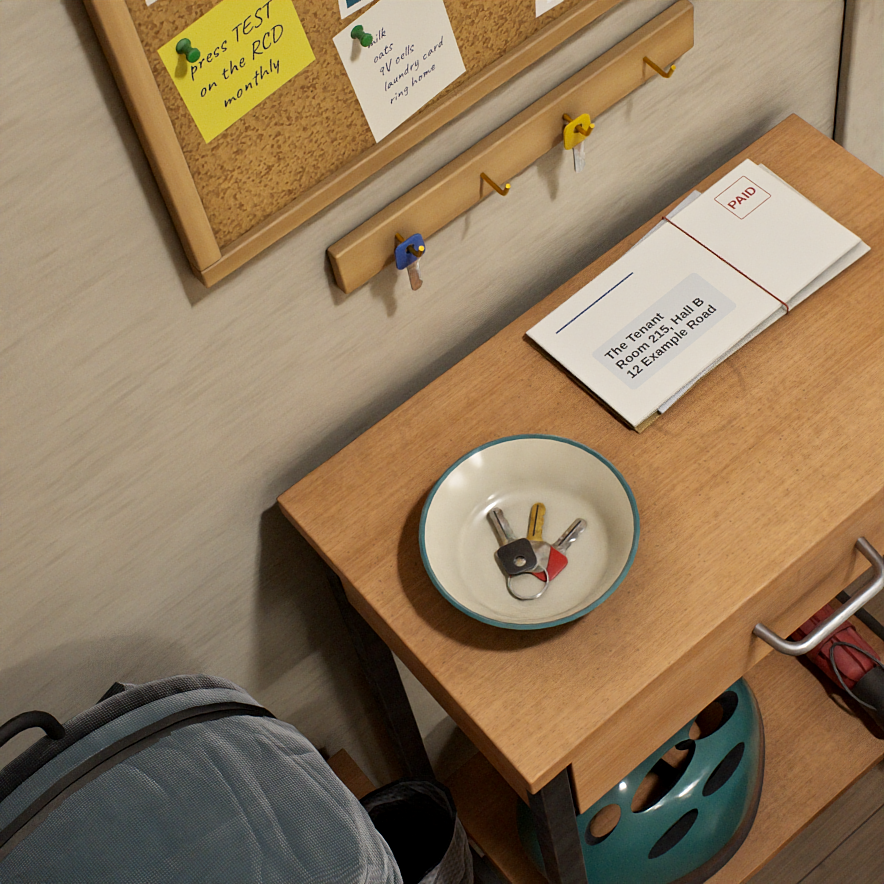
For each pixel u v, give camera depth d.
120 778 1.033
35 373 0.974
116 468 1.075
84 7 0.838
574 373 1.194
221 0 0.878
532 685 1.077
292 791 1.066
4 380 0.962
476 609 1.076
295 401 1.155
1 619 1.095
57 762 1.044
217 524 1.185
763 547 1.110
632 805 1.626
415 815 1.359
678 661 1.078
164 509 1.135
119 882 0.989
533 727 1.062
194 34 0.878
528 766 1.048
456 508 1.130
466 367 1.220
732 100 1.280
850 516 1.118
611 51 1.134
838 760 1.625
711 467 1.148
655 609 1.096
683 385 1.177
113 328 0.993
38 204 0.897
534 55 1.064
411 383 1.235
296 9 0.916
